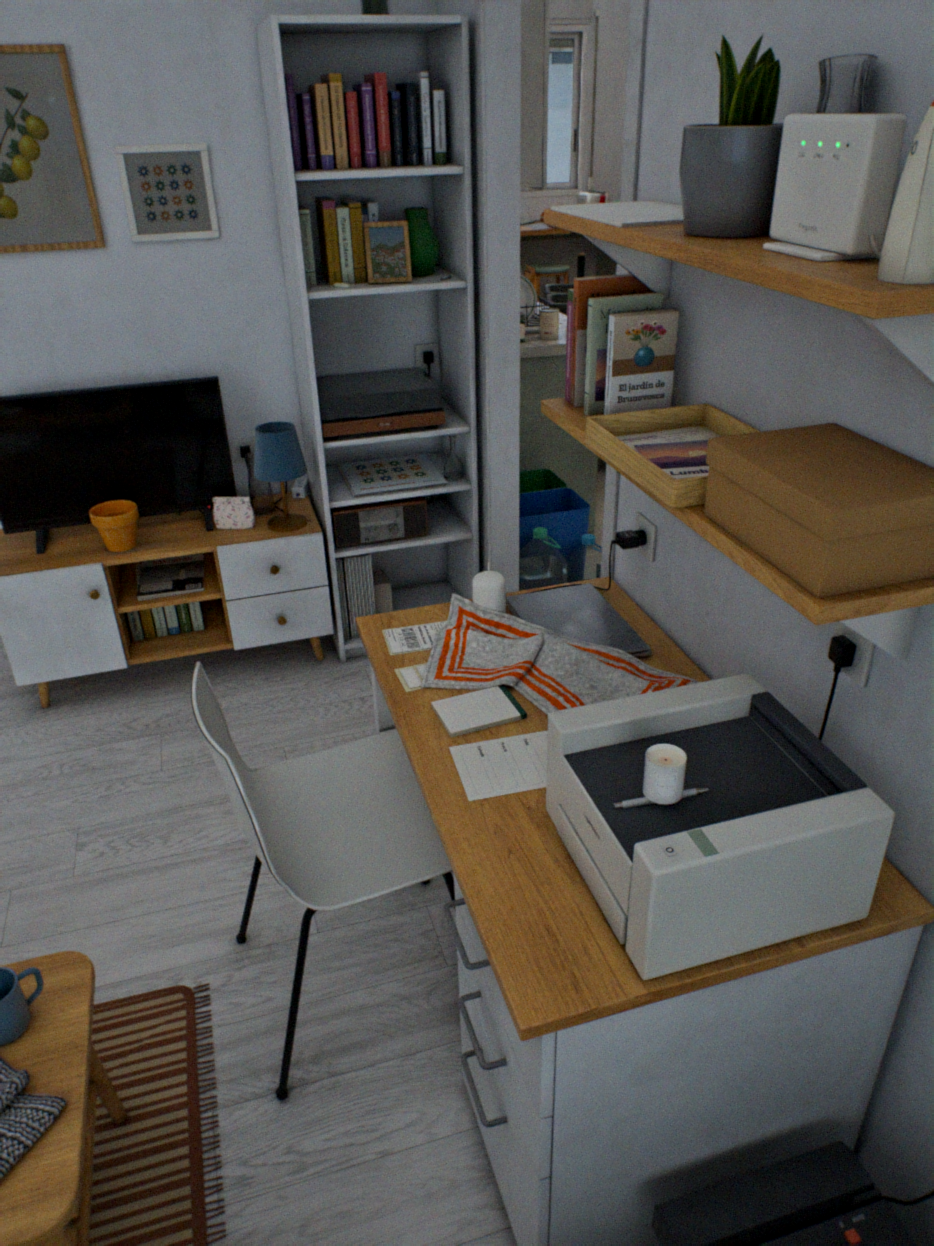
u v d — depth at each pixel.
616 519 2.114
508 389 2.900
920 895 1.292
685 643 1.891
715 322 1.588
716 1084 1.323
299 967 1.742
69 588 2.831
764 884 1.151
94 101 2.621
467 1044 1.705
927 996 1.342
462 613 1.943
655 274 1.694
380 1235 1.611
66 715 3.016
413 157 2.664
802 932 1.225
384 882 1.703
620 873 1.185
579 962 1.203
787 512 1.115
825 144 1.056
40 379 2.918
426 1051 1.921
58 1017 1.510
